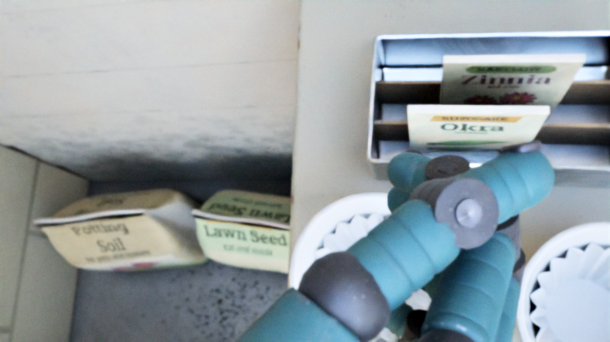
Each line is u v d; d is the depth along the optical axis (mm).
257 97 825
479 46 411
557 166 364
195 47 674
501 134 354
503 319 152
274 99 830
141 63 720
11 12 602
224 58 698
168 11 602
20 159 1157
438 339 125
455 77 351
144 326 1283
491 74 342
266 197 1107
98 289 1327
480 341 125
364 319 120
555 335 380
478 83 357
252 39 651
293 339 115
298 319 118
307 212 446
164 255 1101
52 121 973
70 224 1033
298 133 464
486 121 333
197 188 1341
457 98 384
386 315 124
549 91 360
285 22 614
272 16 603
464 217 128
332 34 480
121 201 1101
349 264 124
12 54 710
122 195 1135
